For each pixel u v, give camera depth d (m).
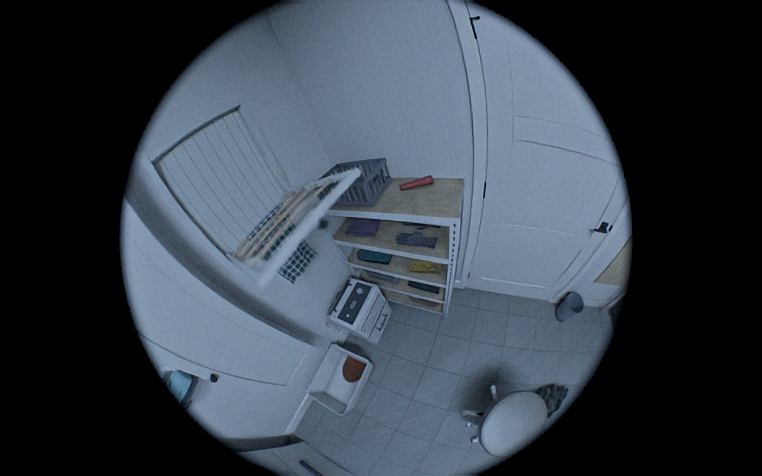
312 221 0.398
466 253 1.159
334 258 1.271
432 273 1.062
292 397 0.924
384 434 0.806
